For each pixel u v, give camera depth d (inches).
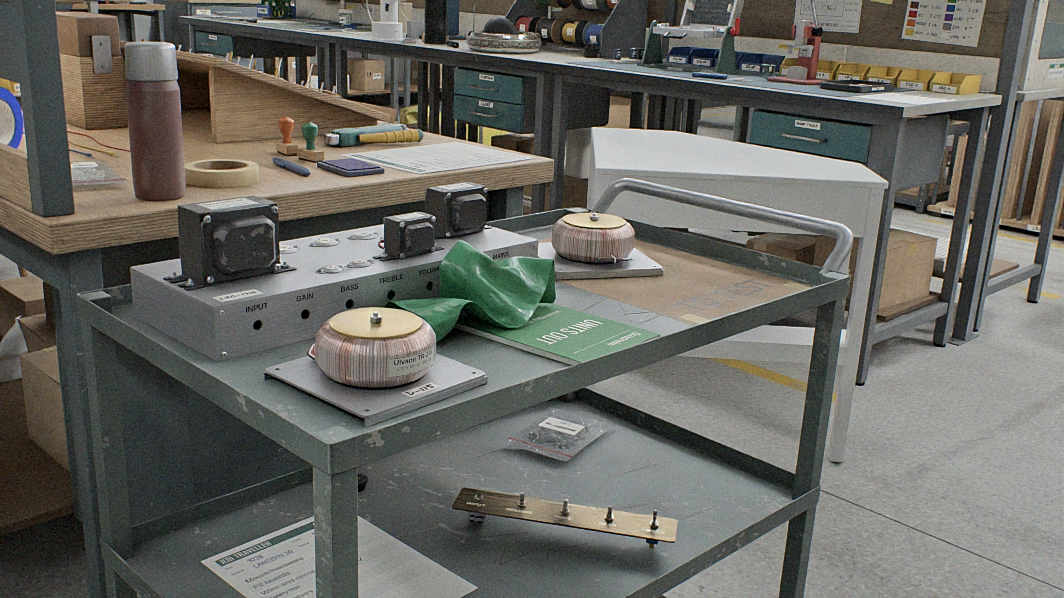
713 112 401.62
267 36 216.20
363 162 67.56
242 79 74.75
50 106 50.44
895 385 132.23
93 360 47.37
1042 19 142.73
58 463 87.68
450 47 178.47
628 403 122.93
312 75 340.20
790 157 112.19
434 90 216.48
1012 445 116.12
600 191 101.98
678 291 55.10
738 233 208.96
